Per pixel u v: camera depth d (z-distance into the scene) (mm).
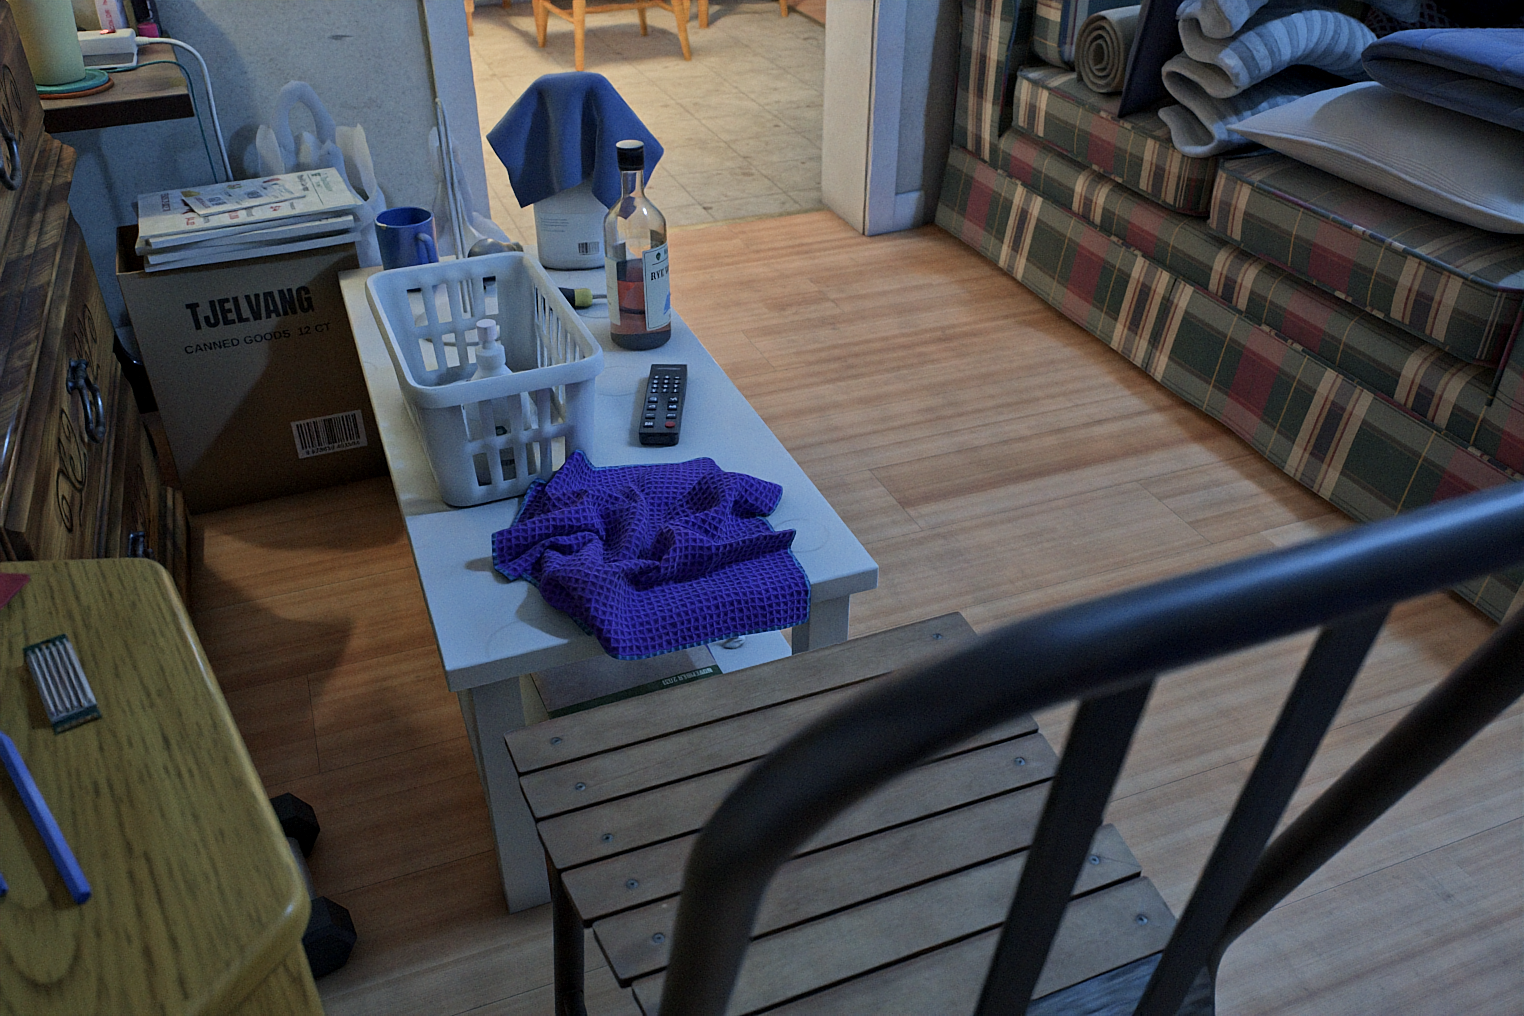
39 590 727
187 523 1869
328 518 1915
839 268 2740
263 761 1482
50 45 1705
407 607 1730
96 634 693
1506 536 361
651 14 4865
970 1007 700
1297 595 337
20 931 528
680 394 1458
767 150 3438
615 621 1111
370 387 1511
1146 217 2253
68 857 553
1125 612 323
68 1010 497
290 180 1906
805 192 3152
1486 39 1704
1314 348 1932
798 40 4508
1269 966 1245
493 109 3770
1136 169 2243
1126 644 319
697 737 880
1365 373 1847
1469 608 1730
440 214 2267
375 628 1692
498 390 1210
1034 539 1869
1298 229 1907
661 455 1377
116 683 659
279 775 1463
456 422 1221
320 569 1805
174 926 530
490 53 4346
